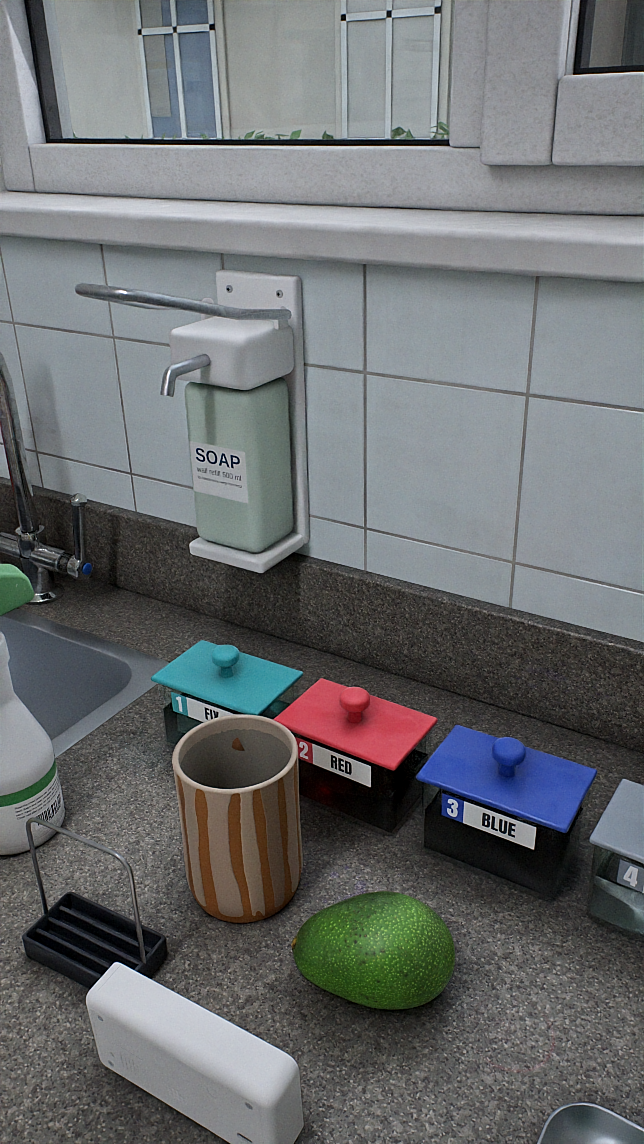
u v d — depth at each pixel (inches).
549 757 26.90
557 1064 21.65
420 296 30.02
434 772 26.41
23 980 24.04
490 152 29.93
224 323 32.44
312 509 36.04
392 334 31.12
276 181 35.44
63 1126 20.64
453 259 27.98
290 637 38.53
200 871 24.81
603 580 30.59
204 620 40.46
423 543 33.90
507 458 30.67
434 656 34.81
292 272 32.24
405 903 22.56
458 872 26.97
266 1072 18.84
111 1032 20.60
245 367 30.72
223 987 23.67
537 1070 21.52
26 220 36.76
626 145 27.77
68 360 40.01
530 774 26.25
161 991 20.57
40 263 38.57
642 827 24.28
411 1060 21.79
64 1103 21.10
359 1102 20.93
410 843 28.05
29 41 40.40
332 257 30.17
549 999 23.17
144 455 39.86
